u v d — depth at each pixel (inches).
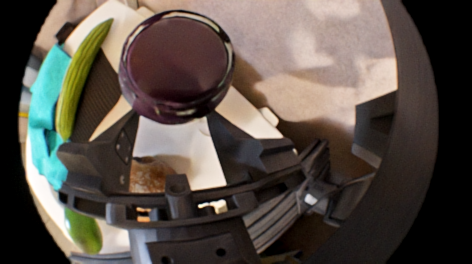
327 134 11.77
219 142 4.13
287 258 17.82
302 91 9.67
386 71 3.03
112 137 2.17
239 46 9.51
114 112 4.78
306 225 29.20
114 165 2.13
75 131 3.44
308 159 8.82
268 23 6.40
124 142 2.74
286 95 11.36
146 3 8.28
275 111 14.73
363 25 2.56
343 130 9.55
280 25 6.08
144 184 3.62
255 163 2.66
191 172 6.38
